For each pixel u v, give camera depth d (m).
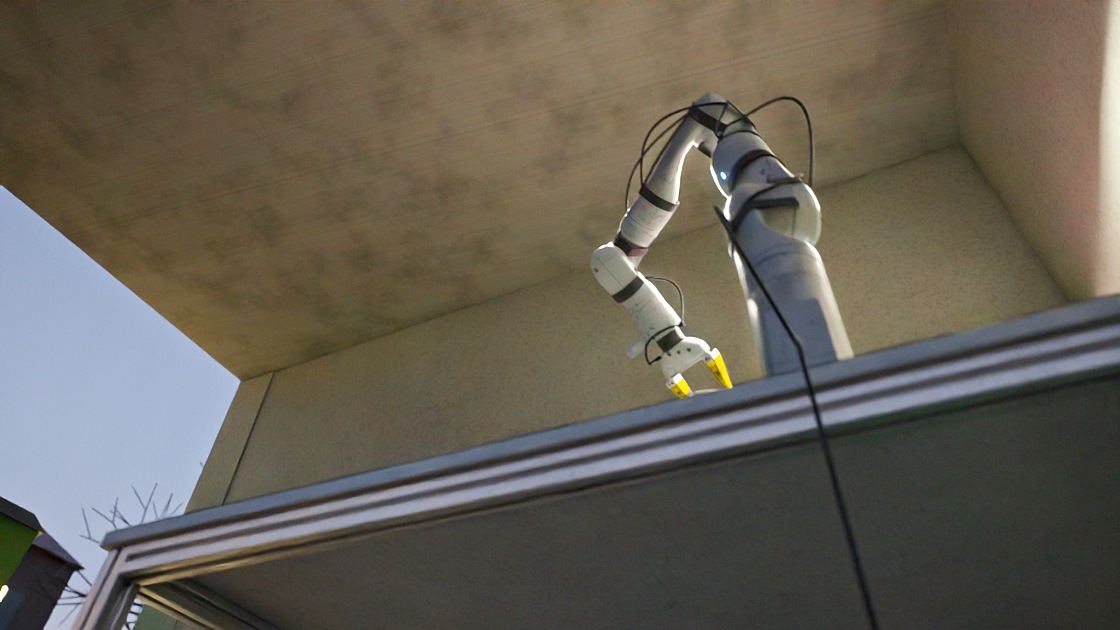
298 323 3.644
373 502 0.795
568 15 2.499
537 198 3.057
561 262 3.308
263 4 2.495
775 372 0.695
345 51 2.612
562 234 3.192
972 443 0.713
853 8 2.453
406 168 2.966
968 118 2.584
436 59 2.626
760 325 0.762
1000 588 0.942
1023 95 1.985
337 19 2.528
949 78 2.623
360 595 1.008
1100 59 1.498
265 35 2.575
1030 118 1.988
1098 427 0.689
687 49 2.575
